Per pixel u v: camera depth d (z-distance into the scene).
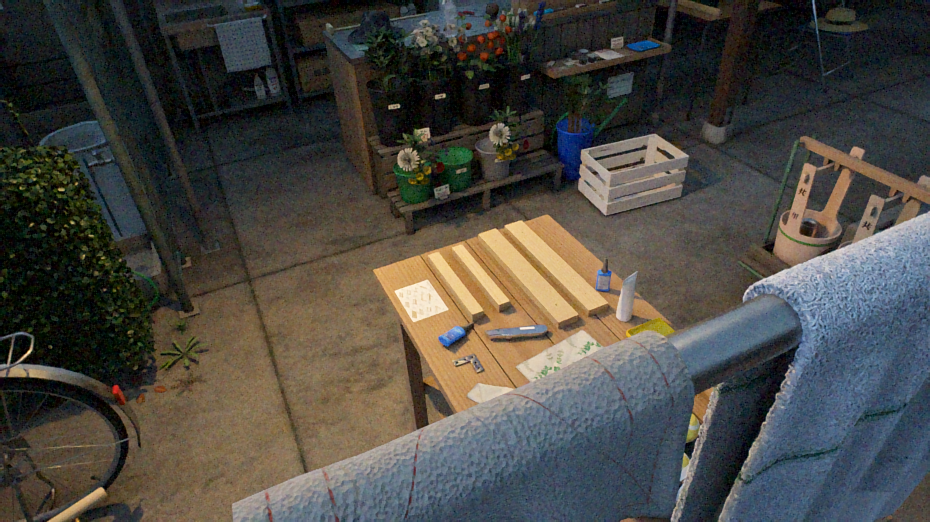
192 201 3.023
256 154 4.129
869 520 0.550
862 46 5.338
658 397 0.244
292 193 3.668
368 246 3.172
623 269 2.915
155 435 2.239
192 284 2.975
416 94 3.213
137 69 2.603
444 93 3.165
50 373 1.676
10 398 2.173
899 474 0.501
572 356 1.445
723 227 3.165
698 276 2.846
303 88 4.749
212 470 2.105
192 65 4.648
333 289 2.893
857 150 2.308
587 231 3.192
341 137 4.290
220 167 3.995
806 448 0.359
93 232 2.087
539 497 0.238
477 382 1.394
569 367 0.254
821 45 5.409
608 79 3.911
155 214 2.724
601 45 3.741
